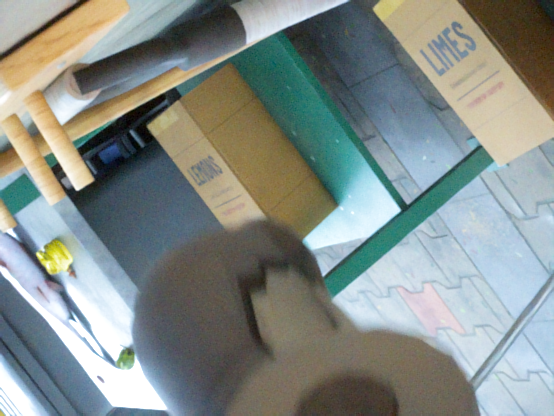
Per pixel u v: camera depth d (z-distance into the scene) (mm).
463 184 2787
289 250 122
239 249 119
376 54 2946
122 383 2981
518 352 3312
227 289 114
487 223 3034
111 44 1841
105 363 2913
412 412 98
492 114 2416
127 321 2593
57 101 1081
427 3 2355
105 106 1449
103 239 3438
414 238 3363
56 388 3322
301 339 111
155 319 117
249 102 2955
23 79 896
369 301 3837
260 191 2879
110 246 3442
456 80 2437
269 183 2902
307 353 105
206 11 3472
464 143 2891
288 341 111
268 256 119
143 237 3477
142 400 2931
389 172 3244
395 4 2436
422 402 98
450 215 3144
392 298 3699
